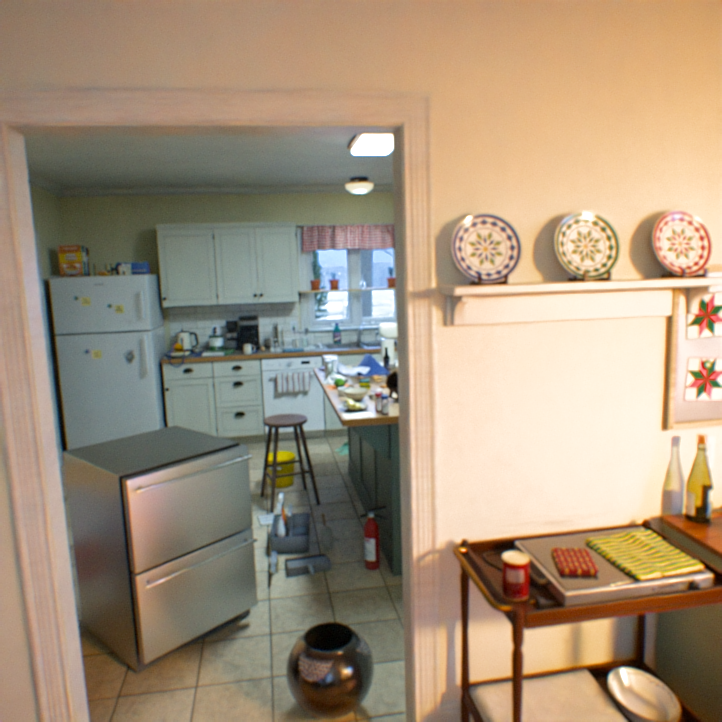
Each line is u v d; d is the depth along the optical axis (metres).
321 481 4.872
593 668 2.095
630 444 2.054
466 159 1.827
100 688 2.466
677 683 2.042
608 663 2.110
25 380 1.707
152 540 2.470
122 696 2.417
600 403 2.014
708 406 2.062
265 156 4.695
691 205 1.966
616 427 2.036
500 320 1.897
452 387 1.922
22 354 1.696
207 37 1.663
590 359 1.985
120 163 4.761
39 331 1.776
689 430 2.084
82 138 3.882
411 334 1.867
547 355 1.959
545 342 1.951
